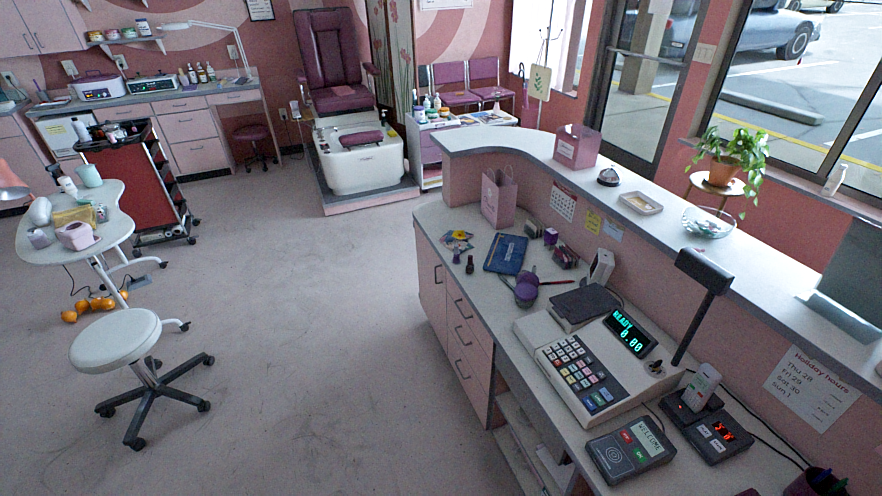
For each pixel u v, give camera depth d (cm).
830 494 75.1
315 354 210.8
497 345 121.1
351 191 334.4
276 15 364.9
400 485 156.3
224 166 386.6
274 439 172.7
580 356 107.0
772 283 94.0
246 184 380.4
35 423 179.8
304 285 257.0
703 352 109.3
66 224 175.6
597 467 87.9
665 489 84.5
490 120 372.3
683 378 107.2
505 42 463.6
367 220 320.9
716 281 82.7
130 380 199.0
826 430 83.5
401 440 171.4
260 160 402.2
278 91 400.7
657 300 120.9
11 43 286.1
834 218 215.0
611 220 131.6
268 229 313.3
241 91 357.1
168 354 212.5
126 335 158.6
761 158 209.5
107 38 327.4
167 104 340.5
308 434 174.4
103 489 156.0
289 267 272.8
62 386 196.4
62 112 314.0
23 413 184.0
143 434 175.2
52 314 239.2
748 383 98.6
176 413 183.6
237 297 248.9
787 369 88.5
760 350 93.7
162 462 164.9
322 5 374.5
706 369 89.7
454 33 435.8
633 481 86.1
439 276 173.2
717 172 223.0
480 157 176.0
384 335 220.7
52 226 192.1
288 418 180.8
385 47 388.5
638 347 102.7
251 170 402.3
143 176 260.7
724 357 103.4
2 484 157.4
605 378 100.9
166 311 239.7
